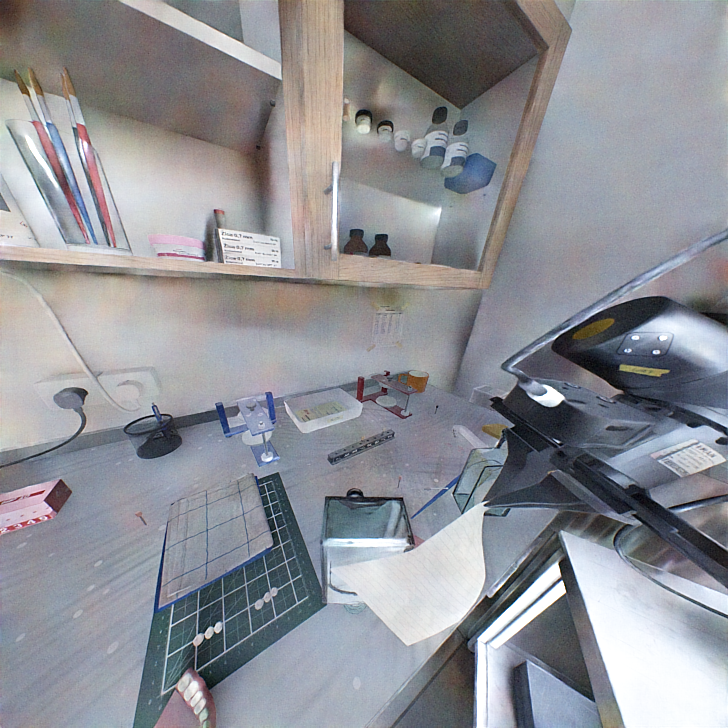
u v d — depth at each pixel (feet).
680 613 0.964
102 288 1.388
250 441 1.654
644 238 2.051
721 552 0.343
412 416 2.242
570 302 2.564
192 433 1.876
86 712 0.633
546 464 0.573
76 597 0.866
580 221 2.371
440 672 1.947
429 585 0.620
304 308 2.086
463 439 1.902
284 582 0.923
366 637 0.787
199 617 0.817
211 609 0.838
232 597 0.873
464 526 0.595
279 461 1.594
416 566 0.599
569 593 1.100
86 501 1.255
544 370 2.906
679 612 0.967
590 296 2.418
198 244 1.043
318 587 0.910
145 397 1.756
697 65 1.695
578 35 2.141
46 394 1.370
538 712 1.422
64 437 1.589
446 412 2.340
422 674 1.934
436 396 2.709
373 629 0.806
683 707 0.739
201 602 0.856
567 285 2.557
